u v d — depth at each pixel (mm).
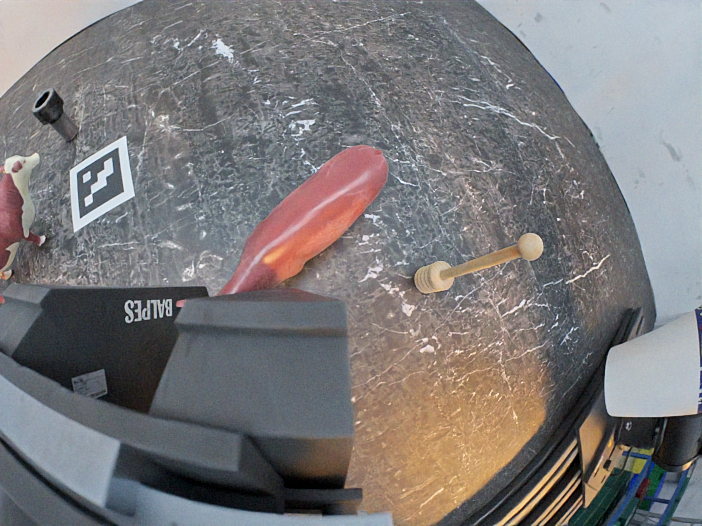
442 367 191
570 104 354
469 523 155
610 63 234
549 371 212
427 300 200
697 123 120
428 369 188
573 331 230
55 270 141
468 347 199
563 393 211
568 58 309
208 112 198
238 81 210
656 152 231
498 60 317
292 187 198
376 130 225
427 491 165
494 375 198
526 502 146
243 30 228
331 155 210
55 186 152
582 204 281
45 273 138
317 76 228
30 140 148
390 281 197
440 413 182
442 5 334
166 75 198
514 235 234
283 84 218
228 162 192
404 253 204
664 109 180
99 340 51
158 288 83
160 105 190
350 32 256
